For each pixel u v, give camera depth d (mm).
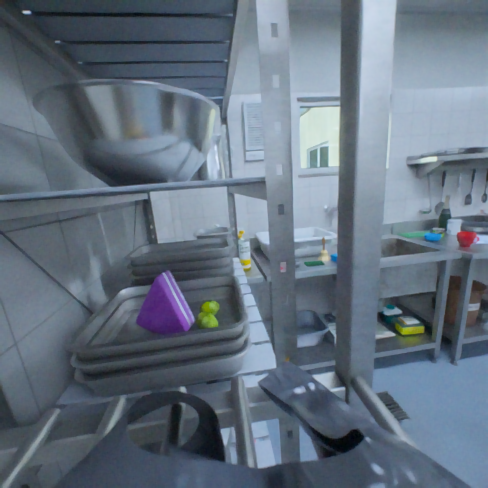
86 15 442
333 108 3789
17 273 390
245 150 1790
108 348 378
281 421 374
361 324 231
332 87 1774
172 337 390
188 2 427
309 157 5002
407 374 1632
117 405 233
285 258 313
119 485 137
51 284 464
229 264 722
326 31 1684
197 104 380
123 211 868
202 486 137
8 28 425
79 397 432
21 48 451
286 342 342
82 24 461
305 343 1705
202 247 835
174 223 1839
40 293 434
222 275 649
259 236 1736
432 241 1768
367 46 175
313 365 1566
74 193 271
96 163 373
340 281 240
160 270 685
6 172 389
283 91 267
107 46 534
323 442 182
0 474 181
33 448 201
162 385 430
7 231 380
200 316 496
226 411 236
